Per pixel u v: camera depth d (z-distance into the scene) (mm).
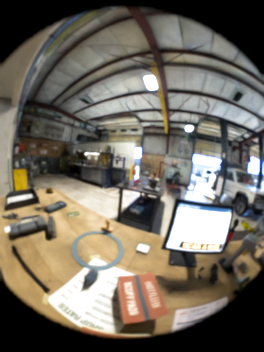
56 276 115
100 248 318
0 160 581
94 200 2808
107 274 193
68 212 536
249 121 1582
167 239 249
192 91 2560
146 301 66
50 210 455
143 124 7335
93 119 7058
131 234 442
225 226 175
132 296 84
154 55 887
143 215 1921
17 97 413
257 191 908
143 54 1347
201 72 1265
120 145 4370
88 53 1203
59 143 5760
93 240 358
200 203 251
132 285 118
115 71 2413
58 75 1862
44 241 239
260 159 1278
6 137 619
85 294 91
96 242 349
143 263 256
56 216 452
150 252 317
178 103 3739
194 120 4661
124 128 8169
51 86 2362
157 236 428
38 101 3153
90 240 353
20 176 1703
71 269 172
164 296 94
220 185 2643
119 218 1882
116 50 1252
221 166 2601
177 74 1940
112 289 133
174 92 2944
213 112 3101
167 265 233
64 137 6166
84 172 4512
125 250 326
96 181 4180
